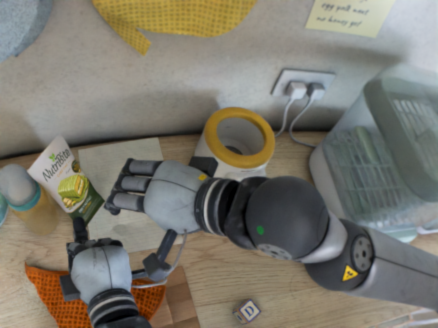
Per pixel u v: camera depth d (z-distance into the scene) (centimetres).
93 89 50.9
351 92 55.2
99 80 49.0
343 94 56.0
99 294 38.1
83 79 48.2
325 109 61.4
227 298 57.7
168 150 64.9
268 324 56.7
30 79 45.7
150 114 60.0
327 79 50.7
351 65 47.3
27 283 57.5
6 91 47.0
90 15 36.0
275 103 59.3
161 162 35.4
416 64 44.3
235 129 56.4
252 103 59.1
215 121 51.3
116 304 36.8
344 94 56.0
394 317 57.2
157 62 46.7
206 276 58.7
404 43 39.6
